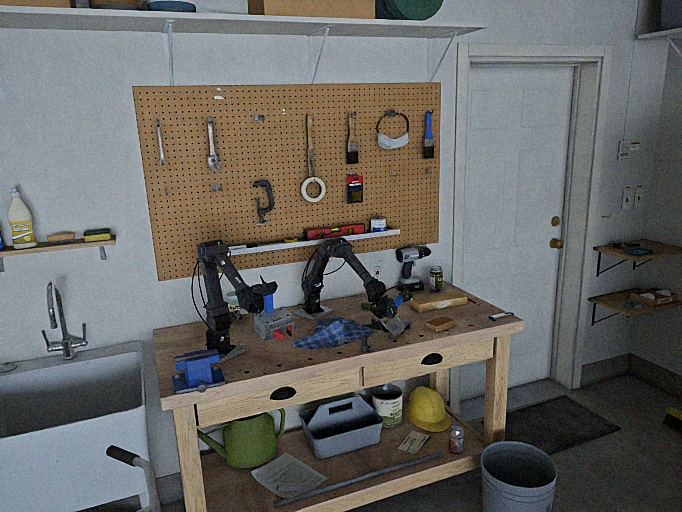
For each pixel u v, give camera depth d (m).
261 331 1.630
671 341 3.226
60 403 2.079
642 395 3.269
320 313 2.345
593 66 2.875
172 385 1.782
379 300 1.973
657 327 3.303
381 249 2.582
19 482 1.641
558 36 2.709
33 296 2.071
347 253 2.093
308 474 2.288
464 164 2.659
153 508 1.195
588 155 2.983
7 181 1.948
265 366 1.893
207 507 2.117
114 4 1.727
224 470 2.336
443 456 2.376
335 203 2.433
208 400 1.765
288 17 1.888
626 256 2.943
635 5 2.848
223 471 2.330
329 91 2.298
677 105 3.001
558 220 3.192
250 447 2.321
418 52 2.440
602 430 2.912
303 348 2.029
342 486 2.207
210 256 1.850
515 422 3.014
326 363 1.905
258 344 2.080
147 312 2.252
